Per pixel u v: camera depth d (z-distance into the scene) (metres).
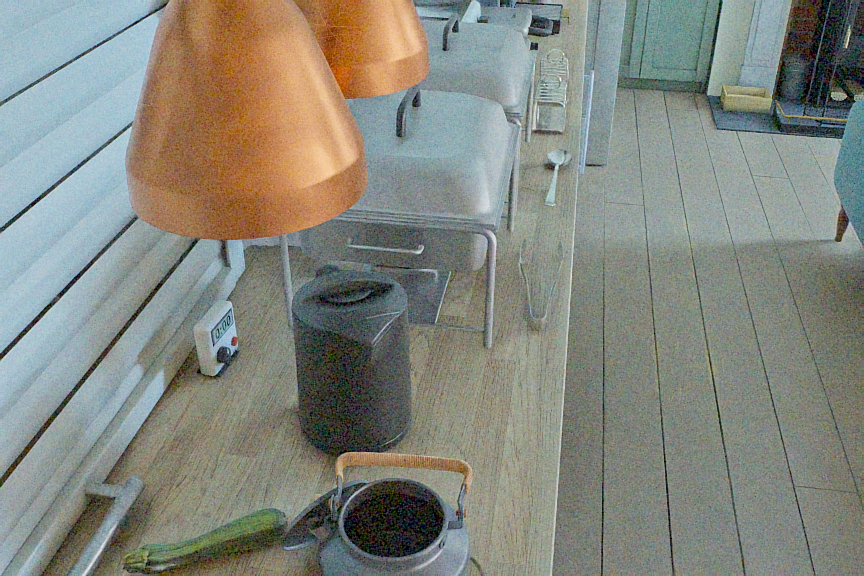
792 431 2.428
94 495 0.955
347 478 1.016
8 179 0.844
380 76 0.791
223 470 1.026
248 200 0.553
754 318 2.912
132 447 1.058
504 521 0.960
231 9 0.534
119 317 1.055
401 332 0.988
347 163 0.592
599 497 2.215
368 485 0.868
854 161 2.996
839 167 3.166
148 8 1.111
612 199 3.673
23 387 0.872
